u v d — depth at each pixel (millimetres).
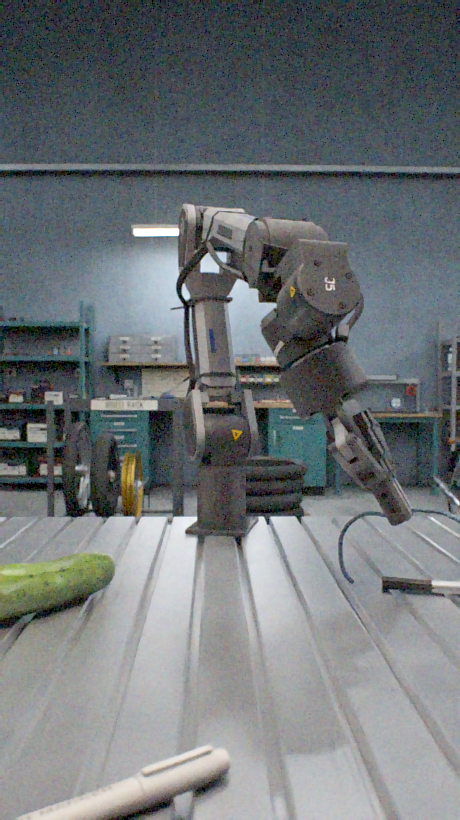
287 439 6327
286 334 606
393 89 6874
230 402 883
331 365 596
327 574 669
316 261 561
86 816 276
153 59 6832
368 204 6919
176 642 492
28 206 6877
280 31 6836
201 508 853
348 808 298
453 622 533
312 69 6856
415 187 6918
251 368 6972
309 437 6328
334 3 6831
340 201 6914
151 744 352
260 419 6994
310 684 423
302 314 563
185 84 6847
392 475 620
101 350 6945
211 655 469
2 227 6882
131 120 6855
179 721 377
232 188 6895
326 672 468
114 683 429
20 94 6830
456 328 6481
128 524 900
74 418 6970
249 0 6820
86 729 366
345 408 598
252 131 6874
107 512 4590
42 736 358
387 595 602
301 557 734
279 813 312
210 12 6820
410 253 6944
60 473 6604
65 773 324
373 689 416
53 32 6808
